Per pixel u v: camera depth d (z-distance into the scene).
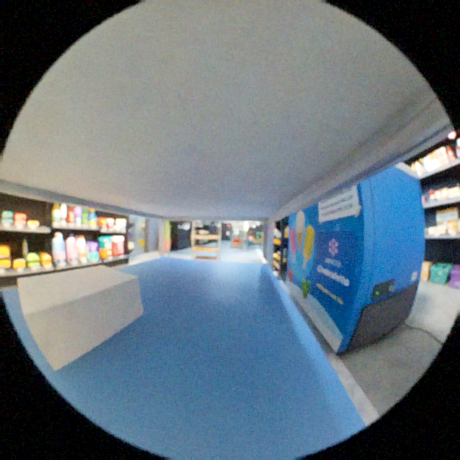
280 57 0.064
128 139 0.183
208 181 0.438
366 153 0.158
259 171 0.352
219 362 0.226
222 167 0.337
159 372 0.163
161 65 0.067
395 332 0.249
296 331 0.331
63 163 0.164
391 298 0.271
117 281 0.309
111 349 0.169
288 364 0.205
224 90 0.116
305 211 0.820
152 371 0.159
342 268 0.419
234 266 1.247
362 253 0.320
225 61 0.075
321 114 0.130
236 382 0.167
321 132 0.168
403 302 0.259
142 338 0.257
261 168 0.334
